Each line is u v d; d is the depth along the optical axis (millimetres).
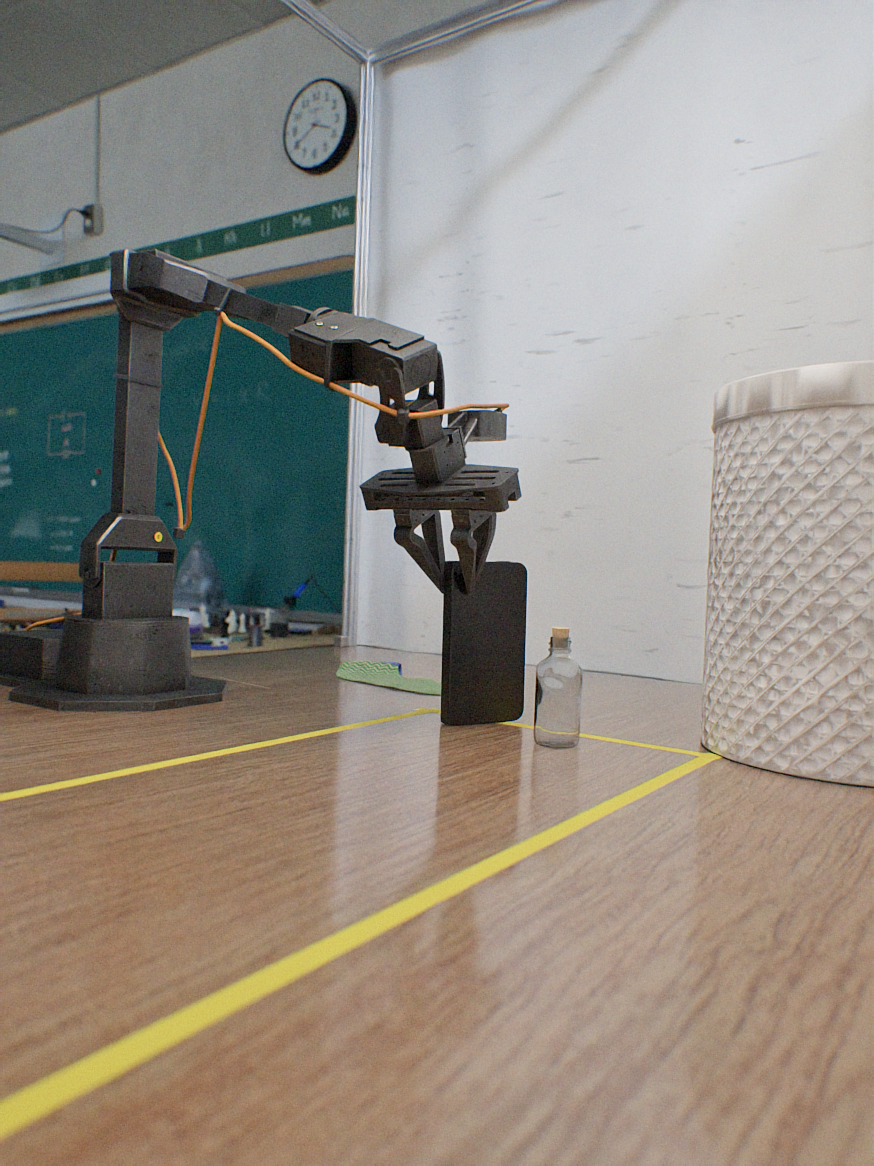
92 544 889
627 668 1282
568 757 710
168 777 603
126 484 912
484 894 412
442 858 459
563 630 750
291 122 3217
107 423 3860
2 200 4304
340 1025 294
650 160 1253
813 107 1138
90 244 3935
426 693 1013
